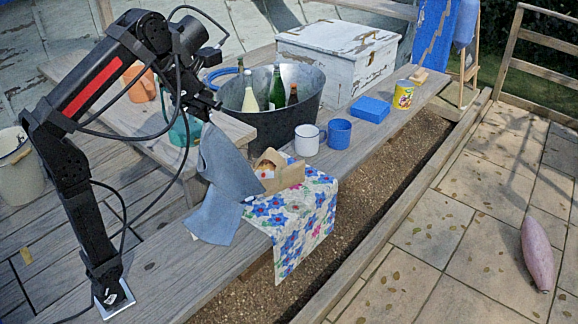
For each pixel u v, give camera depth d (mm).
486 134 2785
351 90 1577
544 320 1462
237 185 925
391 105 1418
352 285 1711
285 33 1735
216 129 771
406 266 1783
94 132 494
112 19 1288
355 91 1603
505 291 1619
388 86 1562
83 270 982
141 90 1178
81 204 551
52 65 1586
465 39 1916
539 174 2355
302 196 988
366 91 1520
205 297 751
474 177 2343
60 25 1654
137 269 798
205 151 790
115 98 511
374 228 1869
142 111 1160
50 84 1692
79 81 474
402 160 2436
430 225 2000
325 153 1157
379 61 1677
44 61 1646
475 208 2109
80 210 555
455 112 2793
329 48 1551
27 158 1152
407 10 1819
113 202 1223
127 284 764
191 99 668
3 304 865
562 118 2898
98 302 710
